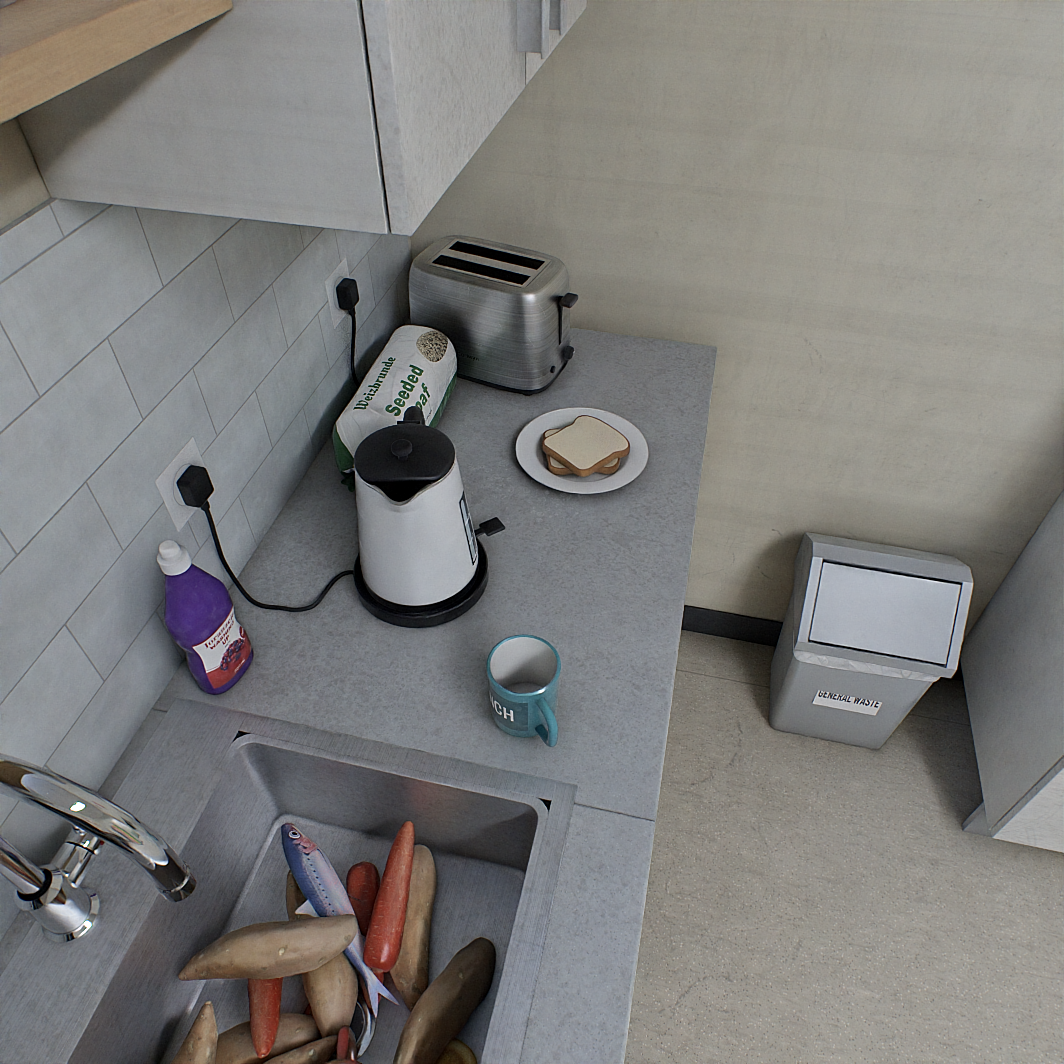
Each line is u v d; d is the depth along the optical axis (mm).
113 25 430
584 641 1003
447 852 982
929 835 1747
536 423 1284
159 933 793
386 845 991
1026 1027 1486
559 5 868
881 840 1739
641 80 1225
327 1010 809
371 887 922
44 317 678
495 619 1026
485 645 997
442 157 661
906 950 1581
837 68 1154
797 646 1651
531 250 1337
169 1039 836
